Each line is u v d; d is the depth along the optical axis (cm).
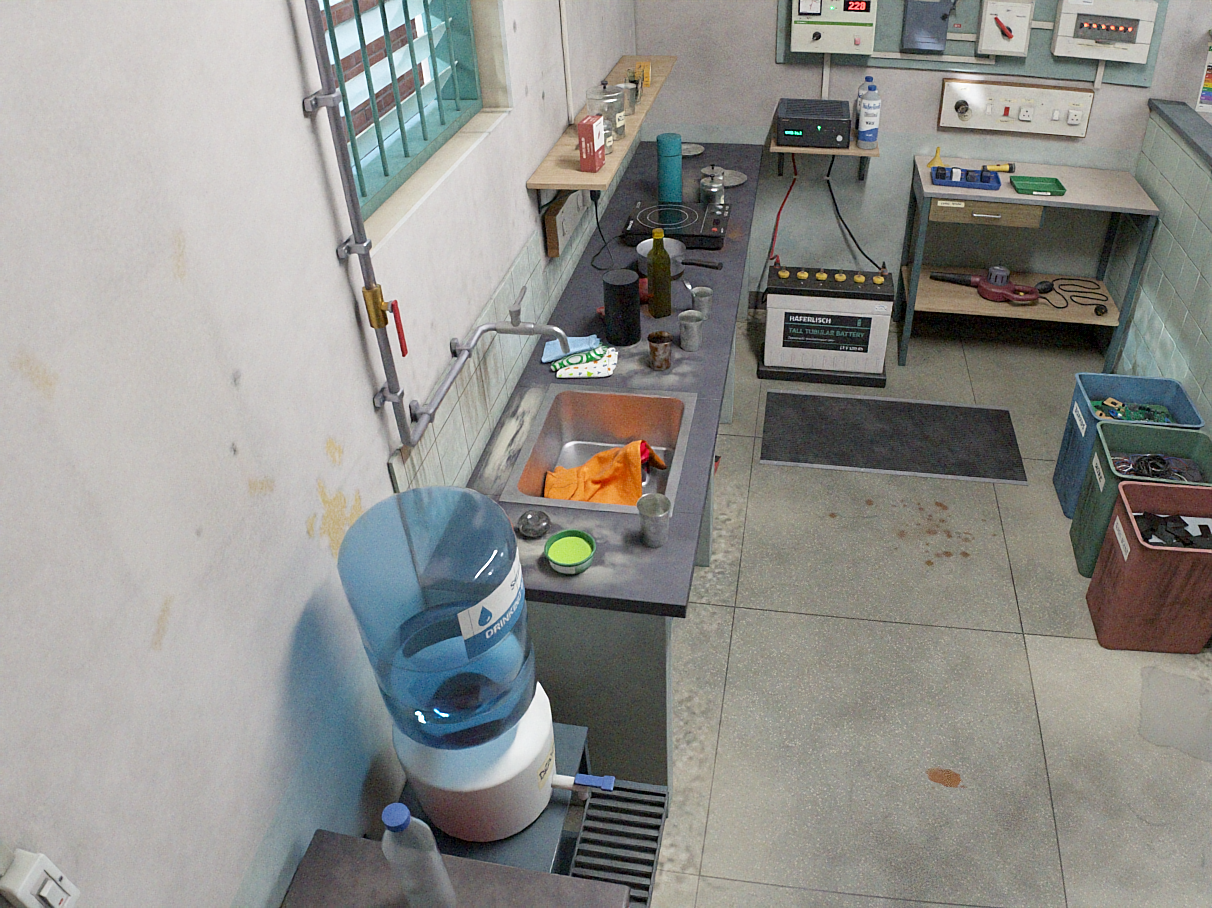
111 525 93.3
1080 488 296.2
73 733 88.4
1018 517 308.5
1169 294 318.2
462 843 159.9
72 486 87.0
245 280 114.8
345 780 155.3
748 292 422.4
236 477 116.9
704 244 295.1
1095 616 265.5
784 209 400.0
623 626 180.8
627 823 181.7
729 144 382.5
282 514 129.3
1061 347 396.9
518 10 213.4
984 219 340.7
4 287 75.8
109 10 83.7
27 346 79.4
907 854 213.2
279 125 118.4
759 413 365.5
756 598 285.3
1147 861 204.6
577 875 173.0
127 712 97.2
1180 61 323.2
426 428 178.6
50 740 85.0
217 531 113.4
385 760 172.6
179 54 95.9
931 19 326.7
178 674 106.7
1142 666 253.1
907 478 328.5
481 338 206.6
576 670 193.0
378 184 170.6
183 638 107.4
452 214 185.0
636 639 182.6
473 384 203.9
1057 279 386.1
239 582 119.2
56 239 81.5
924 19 327.3
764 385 381.5
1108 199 330.7
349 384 147.0
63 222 82.2
